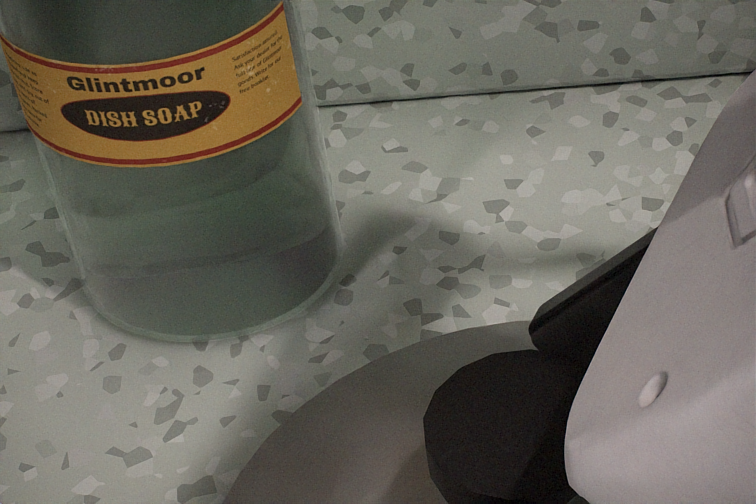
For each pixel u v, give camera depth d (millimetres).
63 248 457
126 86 375
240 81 381
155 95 377
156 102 378
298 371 420
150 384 423
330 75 474
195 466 404
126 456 409
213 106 381
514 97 477
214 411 415
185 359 427
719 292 255
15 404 423
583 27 462
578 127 466
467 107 476
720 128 309
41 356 433
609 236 438
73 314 441
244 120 387
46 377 428
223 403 416
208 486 400
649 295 277
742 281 251
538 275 432
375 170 464
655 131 462
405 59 470
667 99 469
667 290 272
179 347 430
